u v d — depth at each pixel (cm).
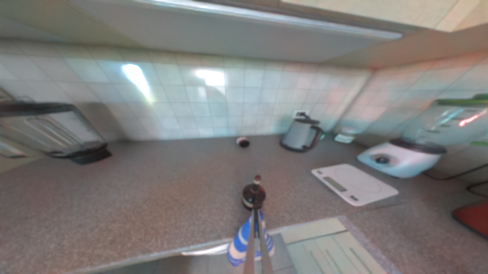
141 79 44.4
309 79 55.5
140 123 57.0
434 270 18.6
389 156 39.5
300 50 36.8
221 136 71.9
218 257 68.0
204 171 40.6
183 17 21.7
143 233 22.5
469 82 36.5
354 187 33.3
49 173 37.9
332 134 81.7
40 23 24.8
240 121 66.2
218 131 68.7
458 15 22.7
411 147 35.6
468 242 22.3
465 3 21.5
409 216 26.9
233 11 19.0
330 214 26.9
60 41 34.0
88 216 25.3
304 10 19.3
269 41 30.9
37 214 25.5
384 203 30.0
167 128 61.5
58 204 27.8
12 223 23.7
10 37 32.0
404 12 21.0
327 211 27.6
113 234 22.3
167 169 41.2
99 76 41.7
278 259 67.7
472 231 24.1
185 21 23.0
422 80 44.9
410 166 36.0
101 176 37.1
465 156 38.2
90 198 29.6
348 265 30.3
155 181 35.6
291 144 54.8
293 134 52.3
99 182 34.7
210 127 65.7
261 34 27.4
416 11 21.1
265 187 34.3
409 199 31.3
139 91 47.2
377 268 24.7
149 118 55.9
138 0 16.8
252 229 10.9
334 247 34.1
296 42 31.2
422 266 19.0
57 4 19.1
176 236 22.2
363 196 30.4
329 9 19.0
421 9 21.1
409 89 48.2
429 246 21.6
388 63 49.1
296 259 57.9
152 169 41.0
